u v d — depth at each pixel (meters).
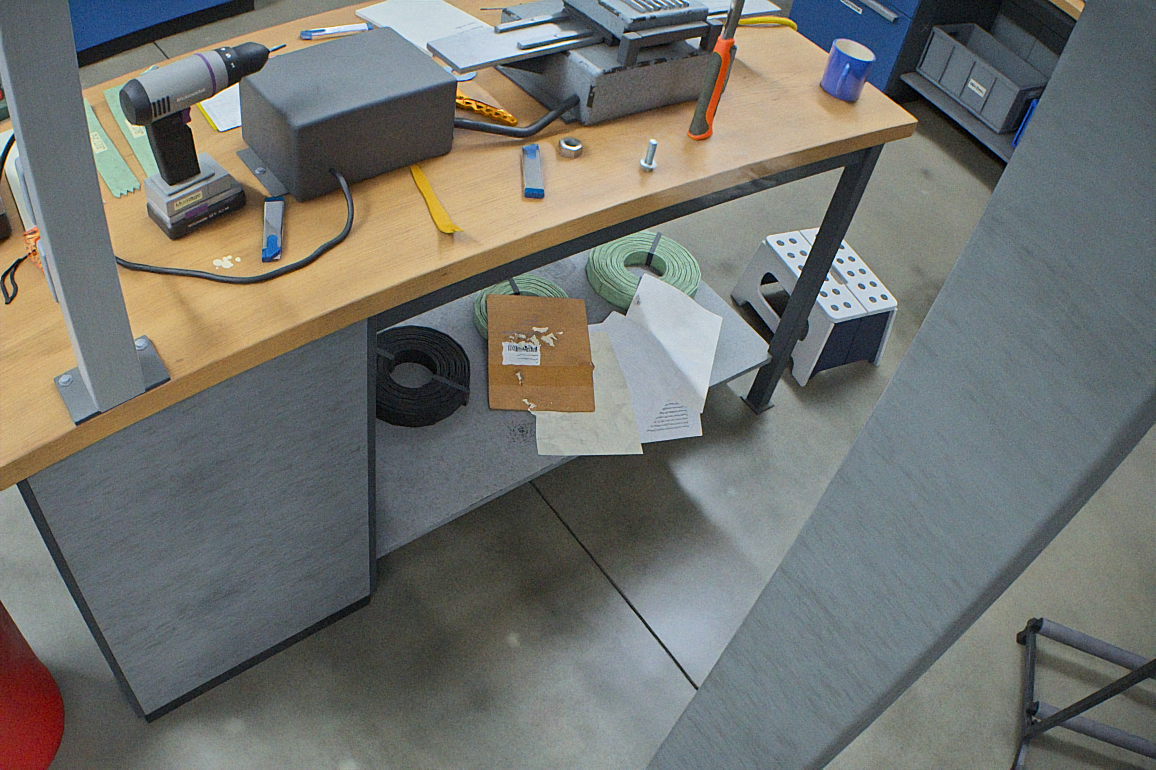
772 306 2.455
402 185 1.254
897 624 0.693
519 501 2.067
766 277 2.418
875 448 0.632
